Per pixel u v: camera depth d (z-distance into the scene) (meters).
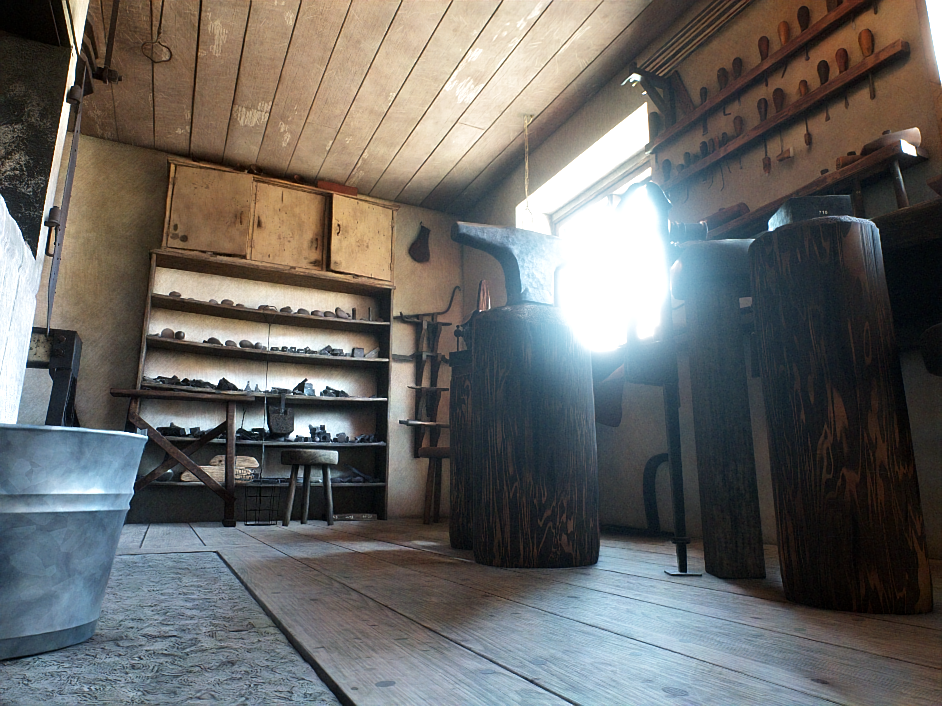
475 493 1.699
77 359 3.348
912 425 1.868
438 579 1.364
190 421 3.910
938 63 1.892
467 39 3.117
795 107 2.280
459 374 2.254
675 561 1.713
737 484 1.413
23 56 1.688
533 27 3.037
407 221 4.883
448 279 4.947
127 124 3.842
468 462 2.091
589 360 1.770
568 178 3.902
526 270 1.858
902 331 1.859
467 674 0.658
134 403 3.353
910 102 1.963
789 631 0.862
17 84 1.664
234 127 3.873
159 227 4.052
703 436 1.470
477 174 4.448
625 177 3.719
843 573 1.007
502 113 3.731
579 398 1.684
